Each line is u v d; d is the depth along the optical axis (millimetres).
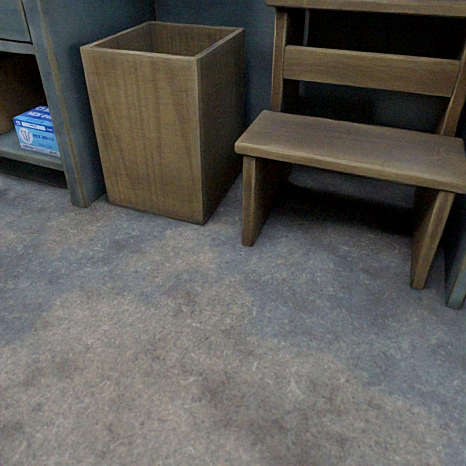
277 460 510
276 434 536
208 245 850
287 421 550
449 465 505
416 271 726
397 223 908
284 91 846
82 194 940
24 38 785
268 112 842
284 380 599
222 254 827
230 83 897
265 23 959
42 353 639
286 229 893
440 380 598
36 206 971
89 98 839
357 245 847
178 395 581
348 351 639
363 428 542
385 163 663
